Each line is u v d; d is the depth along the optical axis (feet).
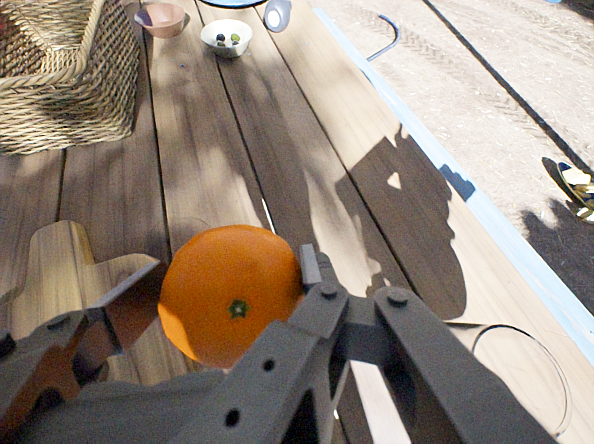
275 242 0.323
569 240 3.616
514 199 3.933
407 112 2.696
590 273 3.378
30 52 1.376
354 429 0.635
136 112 1.172
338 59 1.441
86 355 0.219
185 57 1.401
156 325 0.685
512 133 4.665
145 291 0.302
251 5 1.727
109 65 0.980
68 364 0.178
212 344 0.271
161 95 1.237
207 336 0.270
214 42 1.451
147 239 0.866
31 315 0.687
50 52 1.355
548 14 7.126
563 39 6.452
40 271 0.745
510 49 6.118
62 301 0.707
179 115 1.172
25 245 0.841
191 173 1.010
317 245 0.876
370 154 1.092
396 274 0.835
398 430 0.637
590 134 4.729
